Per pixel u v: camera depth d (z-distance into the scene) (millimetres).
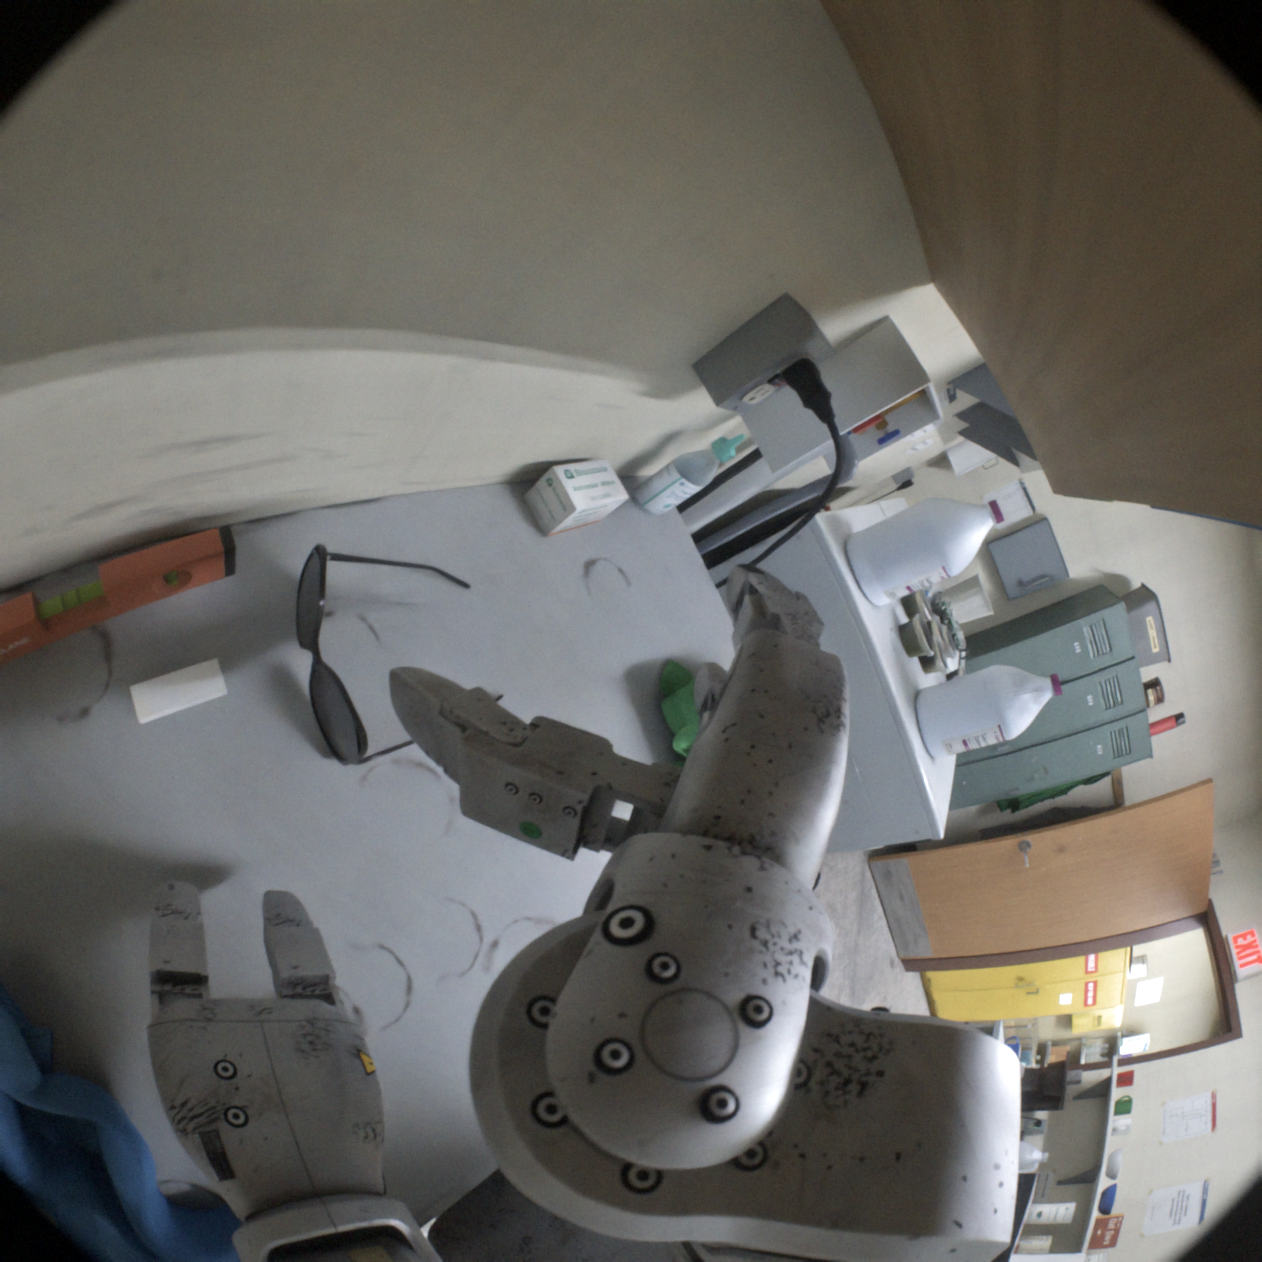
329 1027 119
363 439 277
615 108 122
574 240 197
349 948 234
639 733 470
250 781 231
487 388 296
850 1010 61
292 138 78
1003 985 2323
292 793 248
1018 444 1049
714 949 61
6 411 71
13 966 73
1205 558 1434
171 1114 52
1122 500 170
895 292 359
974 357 650
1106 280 79
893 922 2575
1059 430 233
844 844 951
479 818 121
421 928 271
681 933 63
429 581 367
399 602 344
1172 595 1627
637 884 74
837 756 103
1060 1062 1023
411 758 312
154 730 196
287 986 135
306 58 51
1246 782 1346
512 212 163
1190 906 1251
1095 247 73
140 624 204
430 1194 174
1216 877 1264
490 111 106
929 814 811
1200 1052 597
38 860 114
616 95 115
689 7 75
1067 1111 906
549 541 473
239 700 241
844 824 940
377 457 305
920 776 808
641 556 566
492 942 300
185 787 201
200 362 142
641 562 562
